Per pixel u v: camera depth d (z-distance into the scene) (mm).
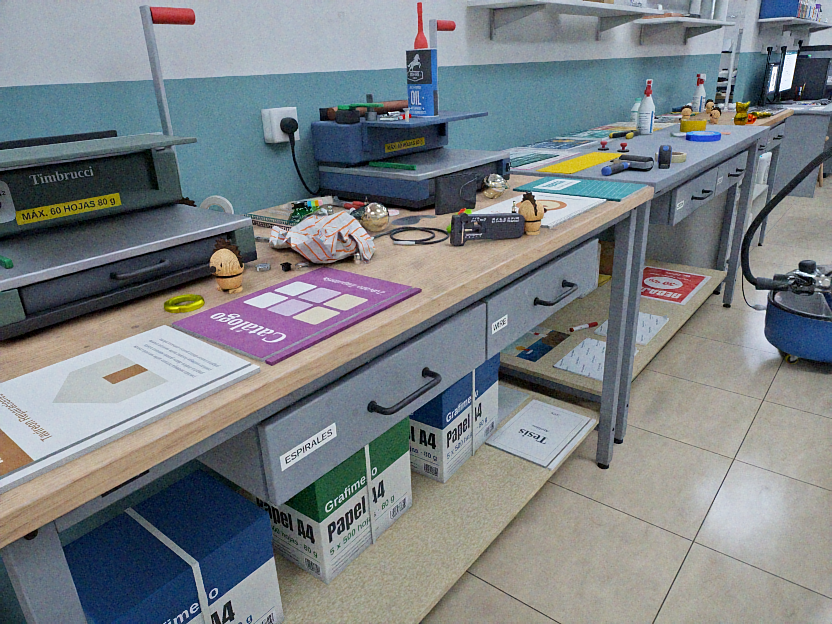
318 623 1224
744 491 1808
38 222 985
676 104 3979
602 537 1656
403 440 1445
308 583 1320
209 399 652
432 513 1511
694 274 3062
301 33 1534
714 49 4398
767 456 1959
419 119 1515
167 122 1189
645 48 3357
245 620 1144
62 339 817
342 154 1527
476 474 1647
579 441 1781
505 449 1735
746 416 2178
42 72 1105
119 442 582
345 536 1331
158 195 1134
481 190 1656
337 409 823
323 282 979
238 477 808
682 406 2256
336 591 1297
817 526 1664
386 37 1772
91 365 726
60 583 573
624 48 3132
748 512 1725
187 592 1016
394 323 847
